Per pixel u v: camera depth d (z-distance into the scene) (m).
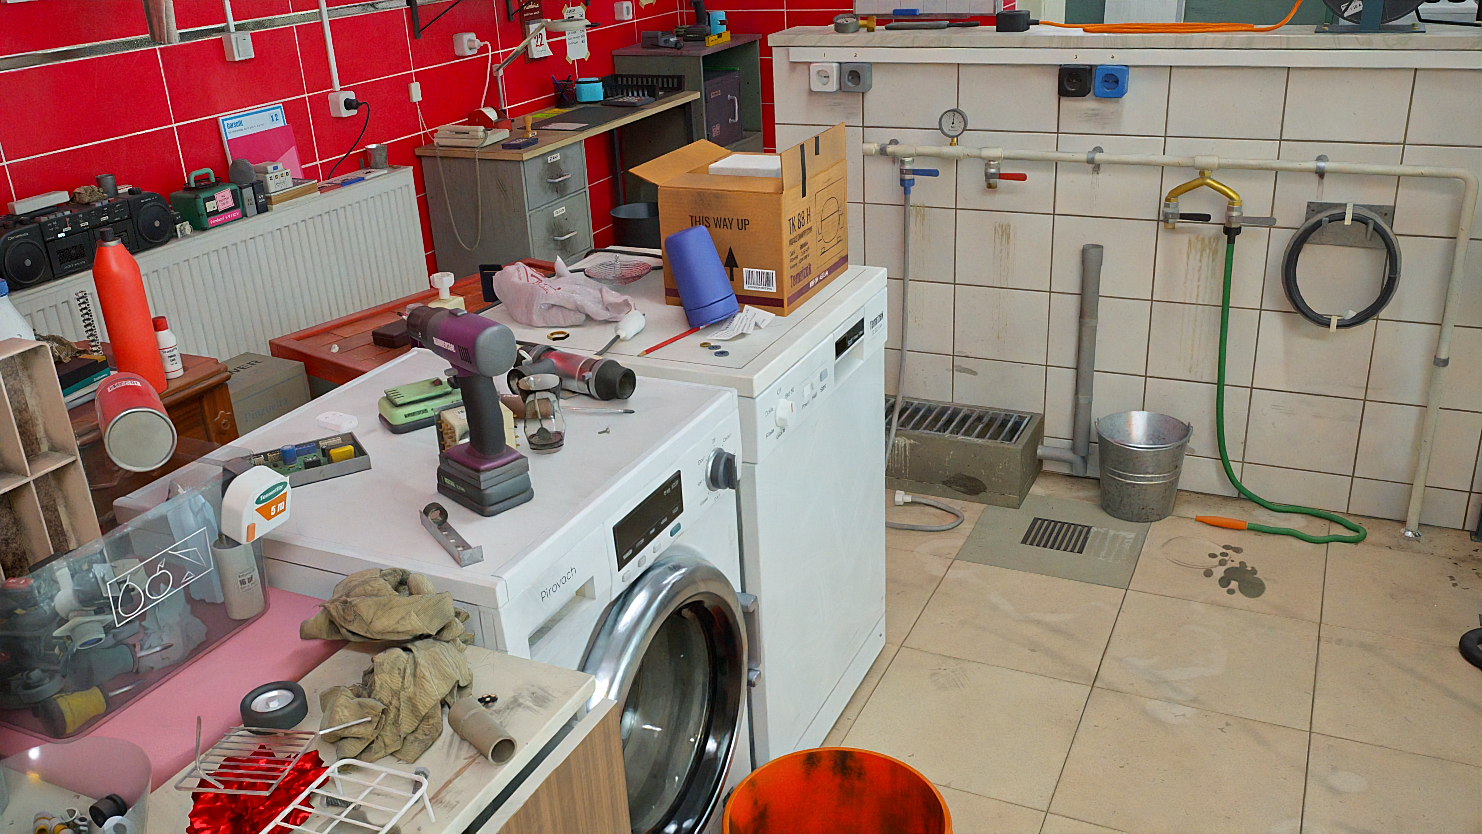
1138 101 2.995
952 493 3.319
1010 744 2.382
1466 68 2.668
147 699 1.266
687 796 1.822
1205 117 2.945
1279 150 2.905
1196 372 3.175
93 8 3.140
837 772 1.972
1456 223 2.804
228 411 2.150
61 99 3.093
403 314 1.557
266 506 1.315
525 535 1.445
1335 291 2.964
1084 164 3.103
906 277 3.306
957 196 3.271
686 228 2.139
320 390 3.777
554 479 1.579
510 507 1.505
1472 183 2.685
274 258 3.598
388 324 3.437
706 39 5.257
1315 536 3.017
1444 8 5.728
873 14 5.400
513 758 1.183
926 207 3.321
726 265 2.132
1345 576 2.875
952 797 2.253
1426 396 2.965
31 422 1.318
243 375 3.271
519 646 1.388
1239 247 3.020
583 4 5.087
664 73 5.254
